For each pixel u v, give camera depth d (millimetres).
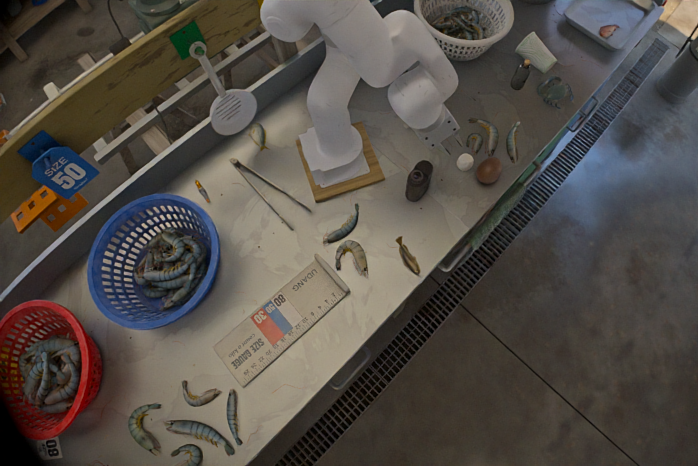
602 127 2138
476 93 1102
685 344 1676
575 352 1648
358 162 933
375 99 1076
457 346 1638
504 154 1027
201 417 750
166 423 727
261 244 899
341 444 1469
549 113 1088
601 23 1248
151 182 901
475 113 1074
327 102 721
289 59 1009
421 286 1729
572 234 1863
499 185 991
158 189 935
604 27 1222
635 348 1663
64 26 2259
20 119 1968
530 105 1095
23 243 1693
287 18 545
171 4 1122
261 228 914
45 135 605
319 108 726
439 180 988
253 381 784
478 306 1708
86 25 2262
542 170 1993
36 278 783
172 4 1124
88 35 2227
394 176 986
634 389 1593
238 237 903
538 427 1524
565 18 1248
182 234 853
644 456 1485
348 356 815
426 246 918
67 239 796
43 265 780
